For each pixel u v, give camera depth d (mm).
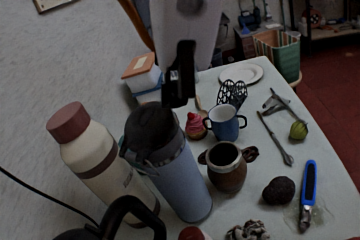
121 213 235
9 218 243
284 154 455
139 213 270
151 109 283
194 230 280
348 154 1120
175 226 404
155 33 162
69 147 280
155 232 321
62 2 469
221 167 367
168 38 150
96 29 664
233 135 514
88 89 562
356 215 287
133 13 164
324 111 1471
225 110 544
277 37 1222
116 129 674
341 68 1806
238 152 380
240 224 366
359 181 959
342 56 1961
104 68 677
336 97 1535
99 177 309
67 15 507
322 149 425
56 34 454
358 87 1523
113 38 790
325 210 322
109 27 770
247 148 496
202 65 181
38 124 360
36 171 328
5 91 292
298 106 558
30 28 366
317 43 2348
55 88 428
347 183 341
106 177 315
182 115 698
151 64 710
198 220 381
